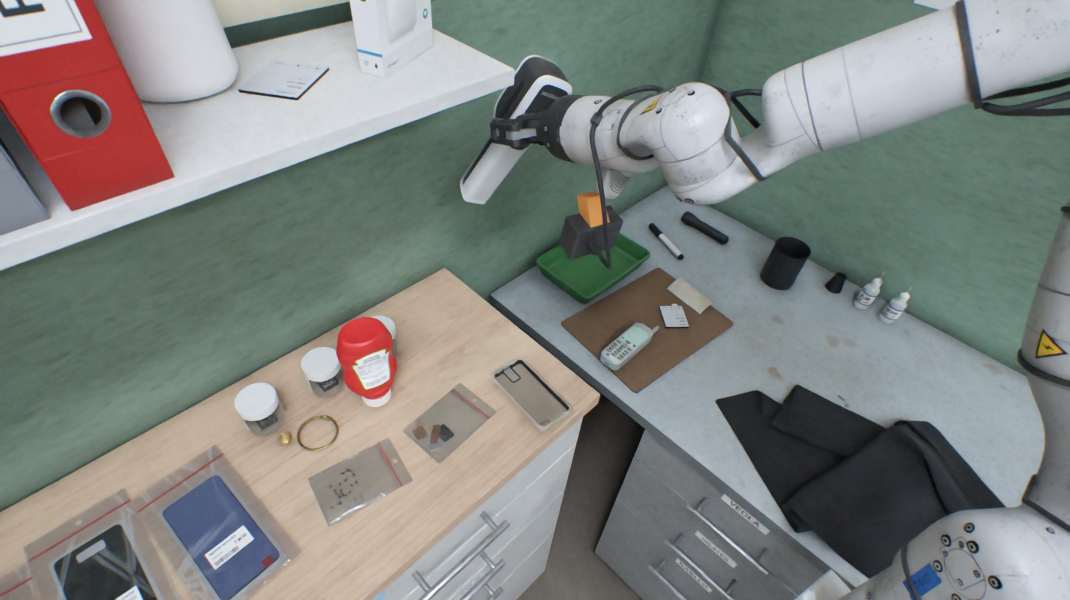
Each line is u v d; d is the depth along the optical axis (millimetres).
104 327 659
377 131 514
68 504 704
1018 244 1062
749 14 1214
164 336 722
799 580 960
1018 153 997
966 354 1194
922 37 355
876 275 1288
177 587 646
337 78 552
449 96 551
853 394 1098
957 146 1058
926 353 1188
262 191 706
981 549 411
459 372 889
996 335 1166
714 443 999
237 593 642
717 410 1050
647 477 1159
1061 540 401
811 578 934
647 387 1078
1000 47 331
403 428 811
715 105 431
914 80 360
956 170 1077
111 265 625
